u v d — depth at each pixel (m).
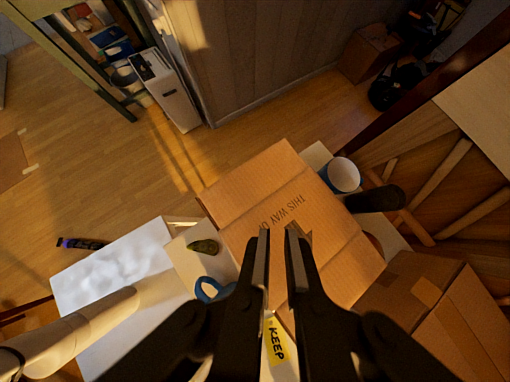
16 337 0.194
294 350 0.298
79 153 1.105
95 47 1.108
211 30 0.654
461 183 0.277
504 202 0.226
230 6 0.616
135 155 1.137
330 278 0.193
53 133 1.130
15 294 0.828
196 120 1.160
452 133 0.248
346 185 0.324
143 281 0.416
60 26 0.836
